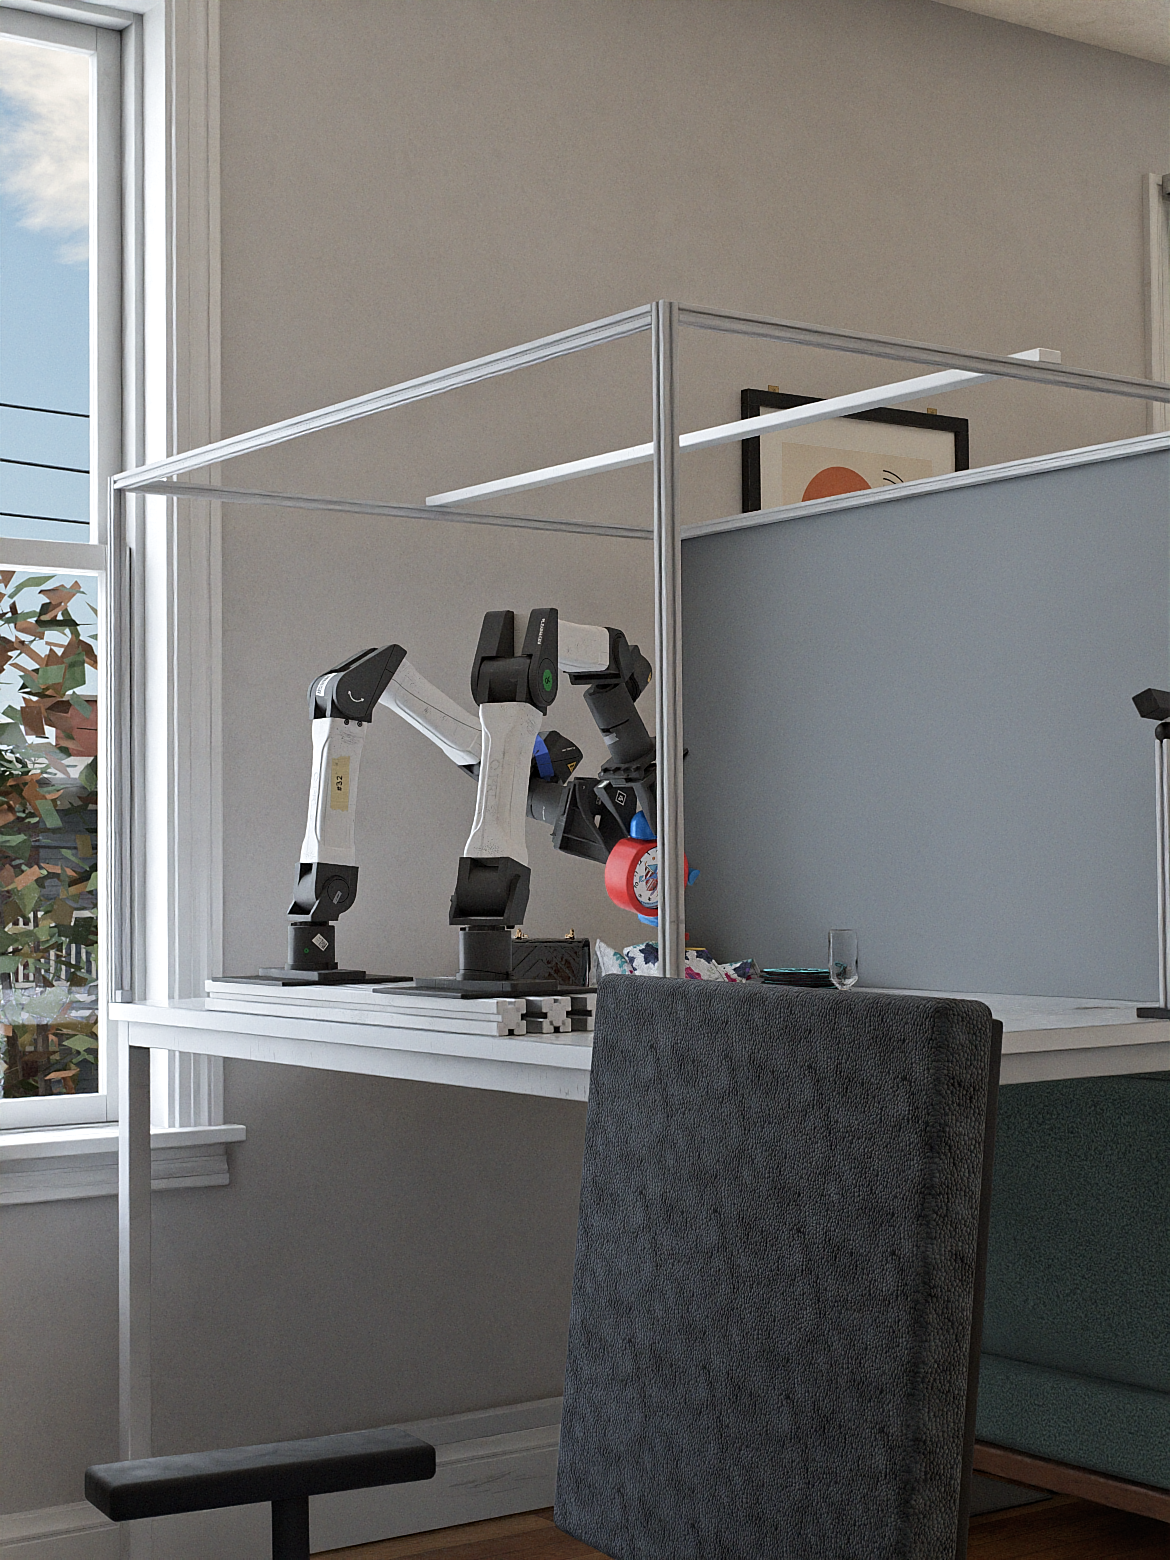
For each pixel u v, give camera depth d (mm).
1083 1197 3531
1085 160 4955
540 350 2618
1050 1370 3664
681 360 4322
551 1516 4001
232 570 3785
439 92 4041
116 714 3488
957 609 3559
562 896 4131
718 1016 1595
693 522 4325
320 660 3871
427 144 4023
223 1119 3722
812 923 3811
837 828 3767
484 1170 4020
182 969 3703
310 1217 3826
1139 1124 3431
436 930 3981
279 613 3831
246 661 3794
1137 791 3275
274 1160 3793
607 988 1737
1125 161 5026
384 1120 3911
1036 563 3432
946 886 3570
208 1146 3720
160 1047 3371
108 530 3508
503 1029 2696
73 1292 3591
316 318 3888
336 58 3927
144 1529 3444
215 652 3740
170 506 3727
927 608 3610
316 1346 3825
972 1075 1385
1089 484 3353
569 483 4169
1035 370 2766
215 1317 3724
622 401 4242
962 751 3547
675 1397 1588
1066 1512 3996
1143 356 5038
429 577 3997
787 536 3873
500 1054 2663
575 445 4179
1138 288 5036
